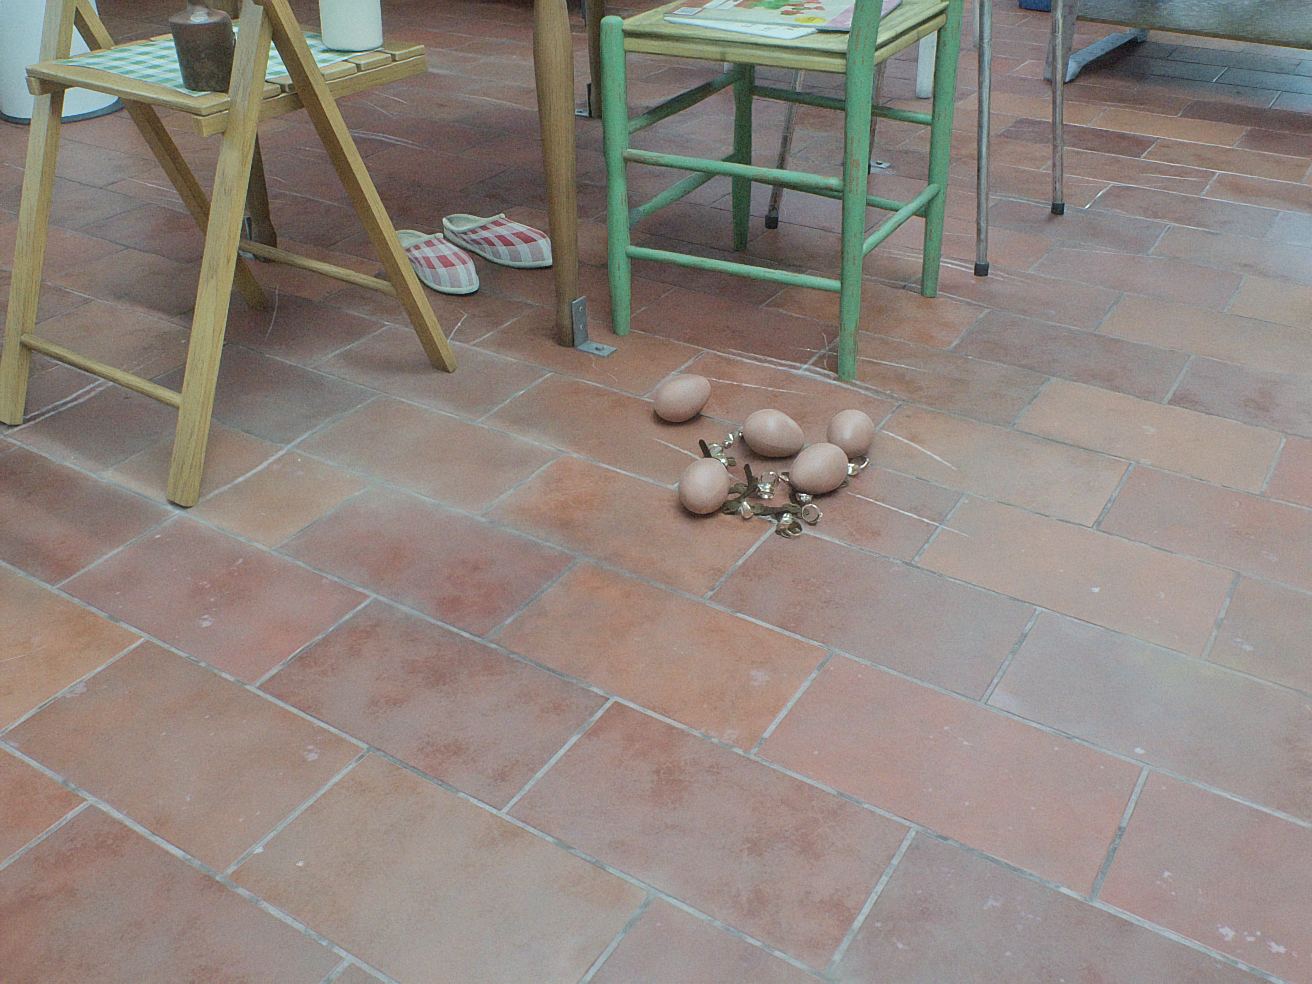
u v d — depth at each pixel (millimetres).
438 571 1370
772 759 1123
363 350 1837
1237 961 942
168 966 945
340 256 2149
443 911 986
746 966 940
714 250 2157
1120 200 2350
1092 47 3239
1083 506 1468
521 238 2076
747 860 1026
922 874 1012
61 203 2389
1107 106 2886
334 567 1378
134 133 2774
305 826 1061
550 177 1696
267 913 985
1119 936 960
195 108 1370
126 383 1514
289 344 1857
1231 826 1052
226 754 1135
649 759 1125
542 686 1209
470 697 1197
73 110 2839
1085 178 2463
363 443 1607
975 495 1492
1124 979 928
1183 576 1350
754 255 2135
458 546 1410
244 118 1381
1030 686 1203
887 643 1259
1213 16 2931
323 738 1151
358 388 1737
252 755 1133
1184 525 1433
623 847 1039
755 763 1120
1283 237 2184
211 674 1228
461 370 1780
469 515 1465
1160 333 1862
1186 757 1121
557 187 1701
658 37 1641
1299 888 997
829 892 998
